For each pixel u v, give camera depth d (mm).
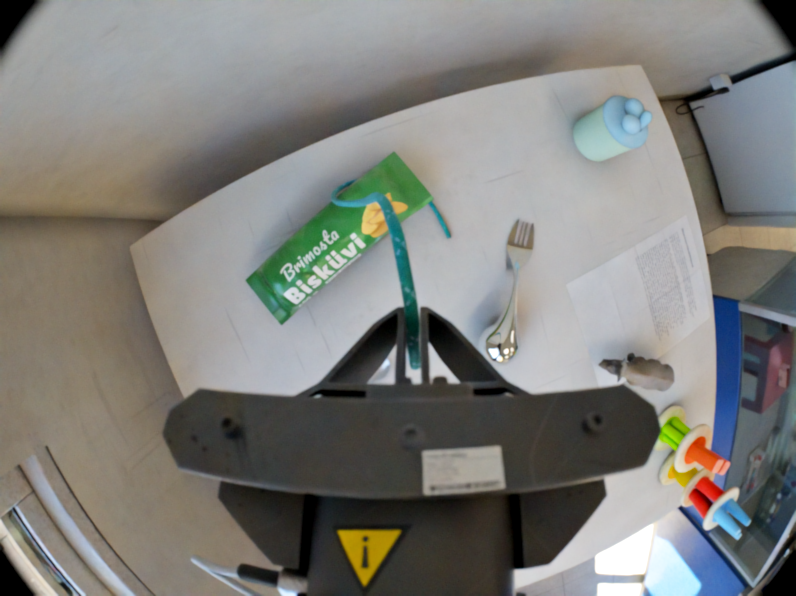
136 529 313
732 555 543
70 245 371
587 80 365
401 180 362
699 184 1062
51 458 233
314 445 65
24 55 84
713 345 411
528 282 406
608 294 405
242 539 522
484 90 374
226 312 419
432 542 64
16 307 244
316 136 613
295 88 408
